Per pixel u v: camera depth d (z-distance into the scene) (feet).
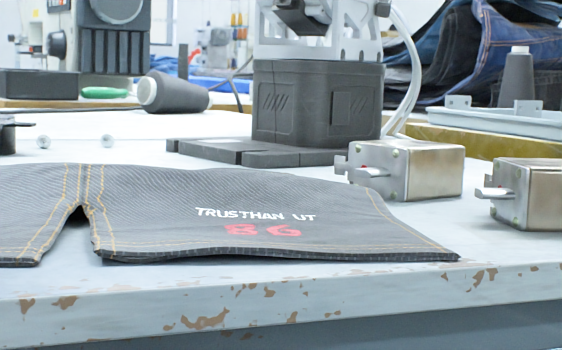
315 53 2.103
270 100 2.191
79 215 1.256
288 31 30.762
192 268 0.955
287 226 1.176
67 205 1.158
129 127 2.993
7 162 1.860
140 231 1.086
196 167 1.898
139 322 0.865
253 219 1.210
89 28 4.666
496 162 1.363
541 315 1.123
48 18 5.118
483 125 2.970
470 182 1.816
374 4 2.205
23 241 1.008
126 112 3.884
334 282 0.949
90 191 1.204
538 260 1.065
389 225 1.209
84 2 4.618
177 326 0.882
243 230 1.134
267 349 0.970
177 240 1.016
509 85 3.965
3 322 0.812
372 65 2.168
